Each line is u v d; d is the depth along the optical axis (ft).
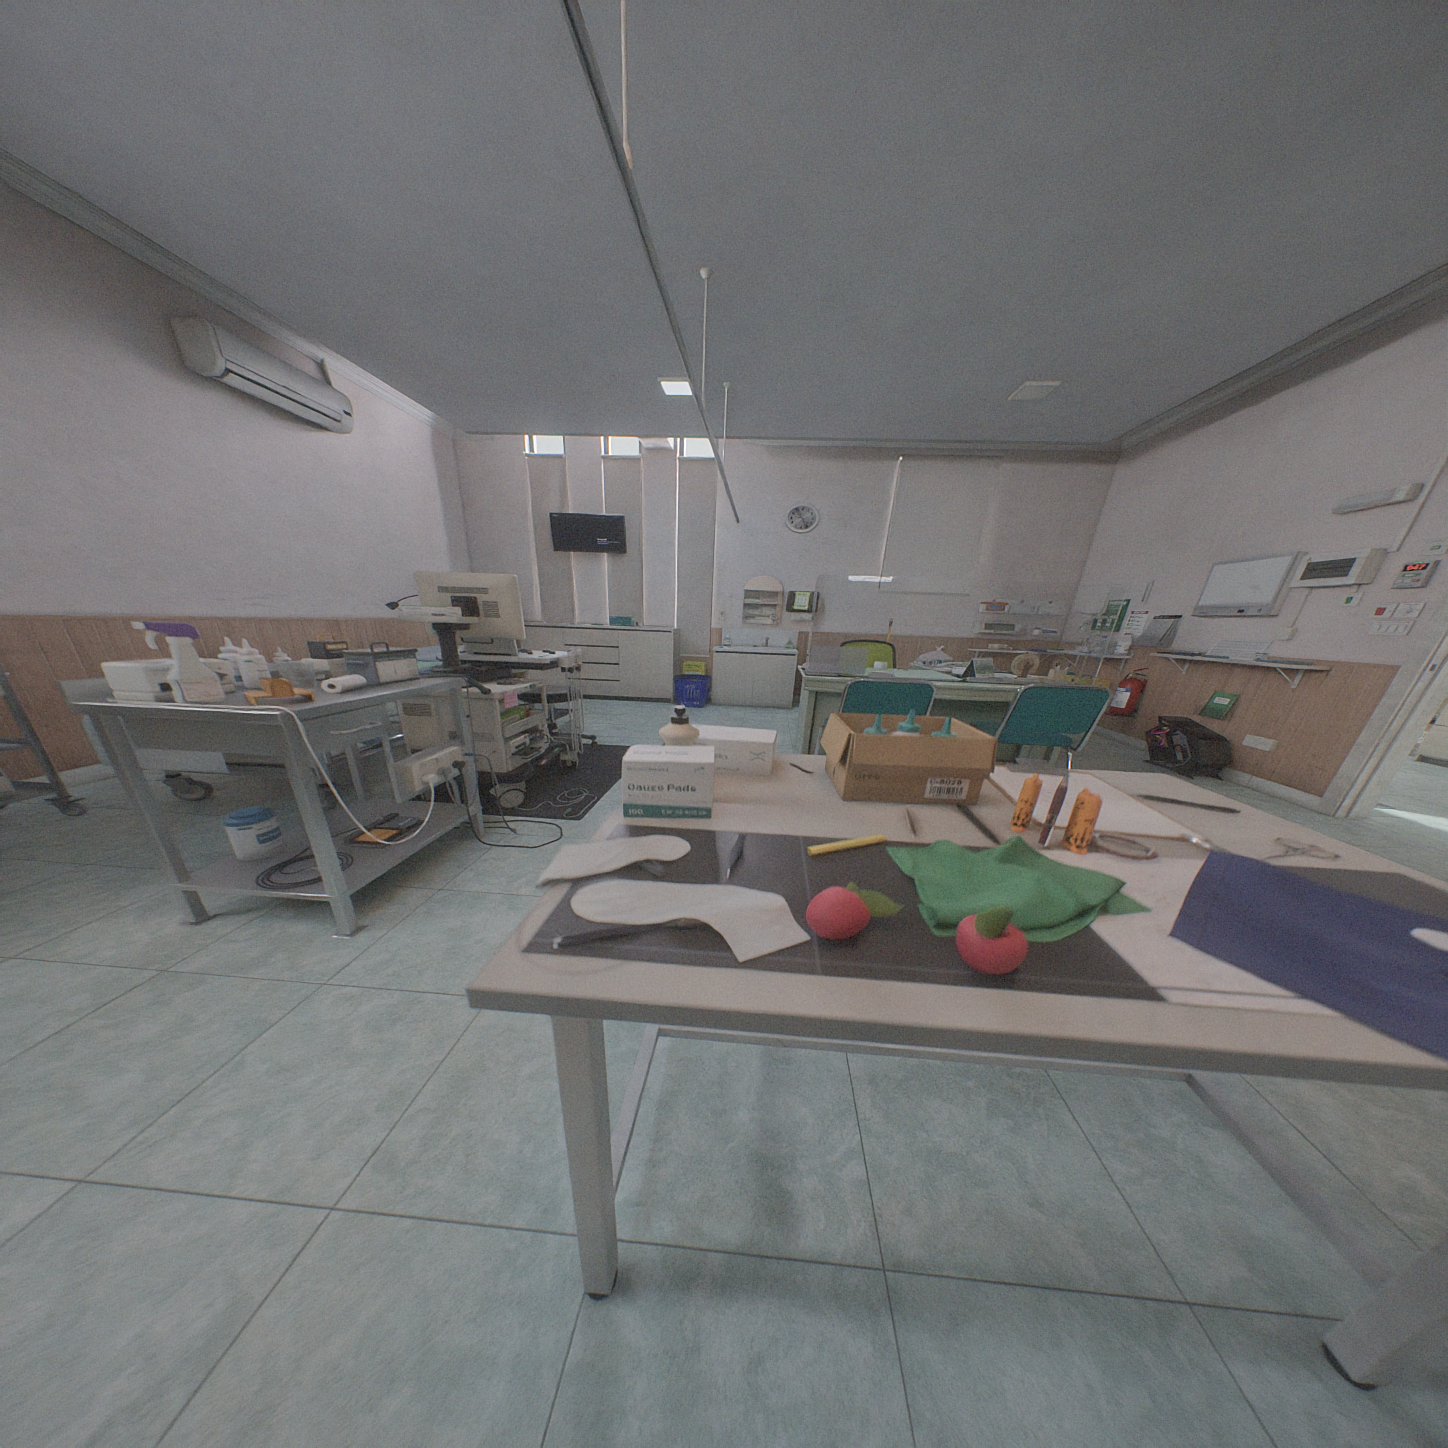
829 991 1.183
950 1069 3.069
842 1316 1.956
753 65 4.011
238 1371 1.758
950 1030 1.091
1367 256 5.746
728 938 1.334
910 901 1.577
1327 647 8.059
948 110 4.302
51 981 3.491
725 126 4.516
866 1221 2.270
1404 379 7.354
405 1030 3.199
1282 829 2.306
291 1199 2.270
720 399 10.139
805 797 2.486
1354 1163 2.605
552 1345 1.849
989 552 14.617
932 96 4.194
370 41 3.945
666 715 13.744
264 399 8.853
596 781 8.064
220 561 8.703
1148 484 12.312
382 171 5.121
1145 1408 1.753
